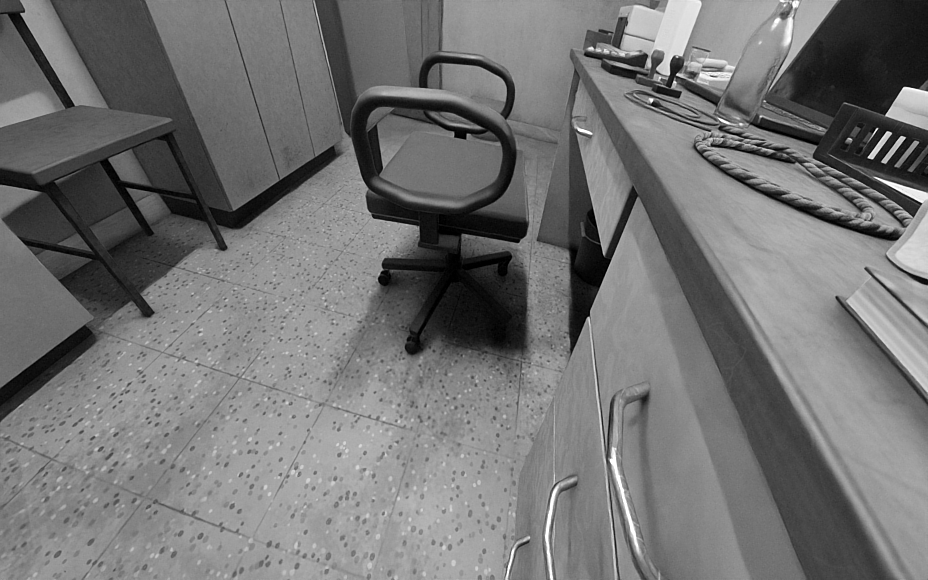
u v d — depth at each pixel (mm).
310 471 709
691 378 159
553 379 997
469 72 2544
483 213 727
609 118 384
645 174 243
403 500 700
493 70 950
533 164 2305
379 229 1429
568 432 369
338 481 705
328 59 561
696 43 1387
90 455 644
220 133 1088
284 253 1219
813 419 87
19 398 692
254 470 689
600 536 232
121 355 818
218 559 572
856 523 70
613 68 659
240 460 698
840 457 79
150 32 833
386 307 1103
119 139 765
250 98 1185
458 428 839
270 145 1331
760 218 194
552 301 1260
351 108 611
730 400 130
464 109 522
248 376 843
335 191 1613
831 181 293
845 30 568
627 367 239
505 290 1263
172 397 766
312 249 1262
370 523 659
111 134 771
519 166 950
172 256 1113
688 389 160
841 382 99
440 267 1100
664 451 171
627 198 306
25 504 563
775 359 104
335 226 1396
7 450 616
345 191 1627
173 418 732
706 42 1299
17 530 534
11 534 528
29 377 718
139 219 1120
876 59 501
